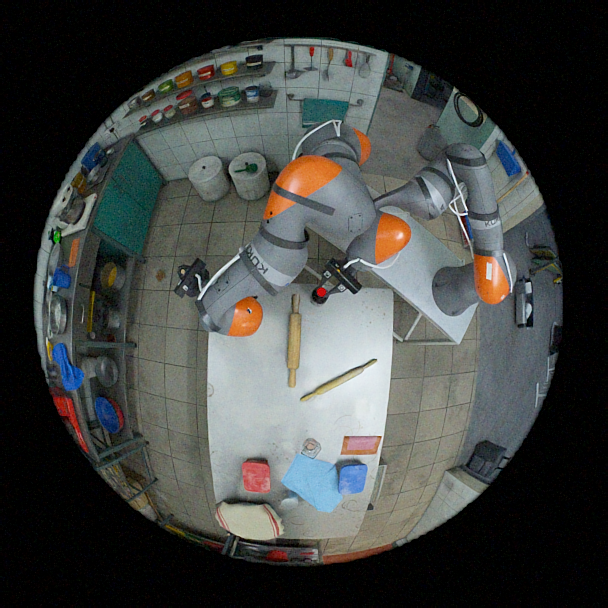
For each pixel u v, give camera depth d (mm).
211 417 938
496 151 1020
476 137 1147
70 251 1042
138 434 1654
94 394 1547
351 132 653
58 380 904
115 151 1143
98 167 1072
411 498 1590
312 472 899
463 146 462
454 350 1819
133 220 1631
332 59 742
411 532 1405
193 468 1661
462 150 465
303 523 843
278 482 891
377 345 985
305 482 889
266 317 1002
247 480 830
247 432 930
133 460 1634
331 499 872
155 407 1744
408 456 1681
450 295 927
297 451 918
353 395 955
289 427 935
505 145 815
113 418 1490
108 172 1129
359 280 1905
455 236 1973
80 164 991
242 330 645
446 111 1596
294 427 935
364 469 838
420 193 570
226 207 2001
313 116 1271
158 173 1848
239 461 907
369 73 846
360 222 481
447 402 1750
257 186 1827
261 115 1339
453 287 898
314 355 980
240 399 952
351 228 491
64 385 900
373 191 1110
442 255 1063
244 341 988
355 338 990
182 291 683
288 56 757
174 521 1483
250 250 545
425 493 1590
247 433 929
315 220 495
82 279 1093
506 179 1089
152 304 1877
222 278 581
